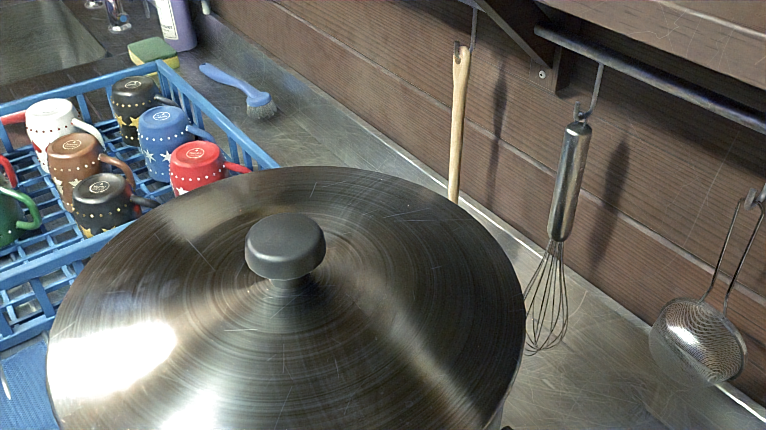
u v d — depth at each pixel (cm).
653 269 58.7
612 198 59.5
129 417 31.5
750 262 50.4
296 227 35.9
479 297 37.3
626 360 64.1
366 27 82.6
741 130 47.0
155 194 92.4
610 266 63.0
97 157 86.3
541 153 64.9
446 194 79.4
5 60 157.1
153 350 33.9
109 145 102.6
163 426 30.9
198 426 30.8
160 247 40.5
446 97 74.3
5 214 82.4
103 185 79.0
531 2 50.7
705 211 52.0
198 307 35.8
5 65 157.6
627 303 63.0
